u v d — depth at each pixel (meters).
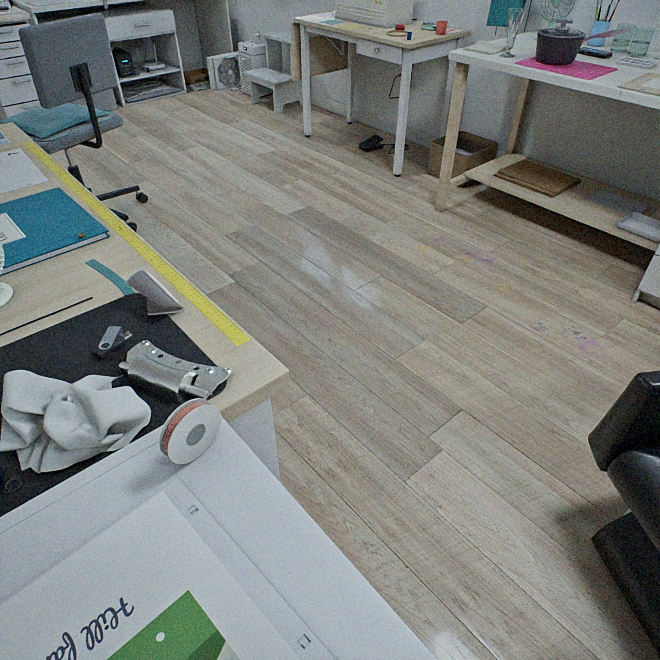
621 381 1.834
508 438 1.645
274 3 4.085
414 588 1.292
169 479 0.454
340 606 0.373
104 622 0.363
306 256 2.475
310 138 3.666
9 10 3.418
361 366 1.898
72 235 0.854
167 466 0.464
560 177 2.704
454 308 2.160
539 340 2.004
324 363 1.911
